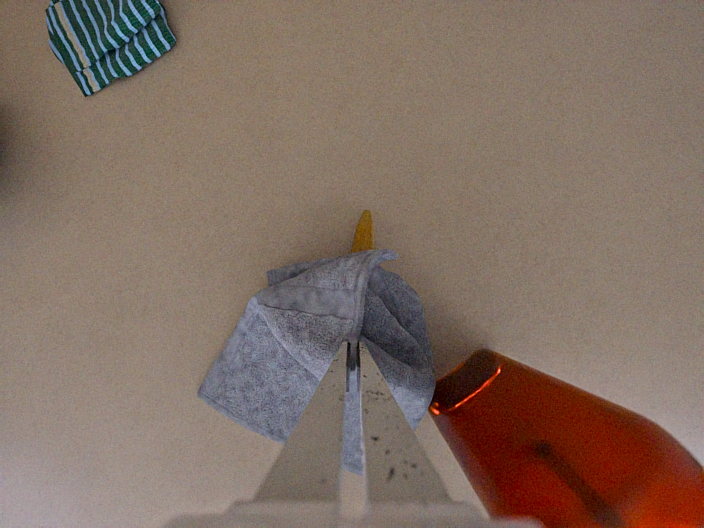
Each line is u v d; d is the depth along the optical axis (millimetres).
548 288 278
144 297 284
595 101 295
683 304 274
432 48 304
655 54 298
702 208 282
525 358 272
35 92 308
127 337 281
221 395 266
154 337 281
